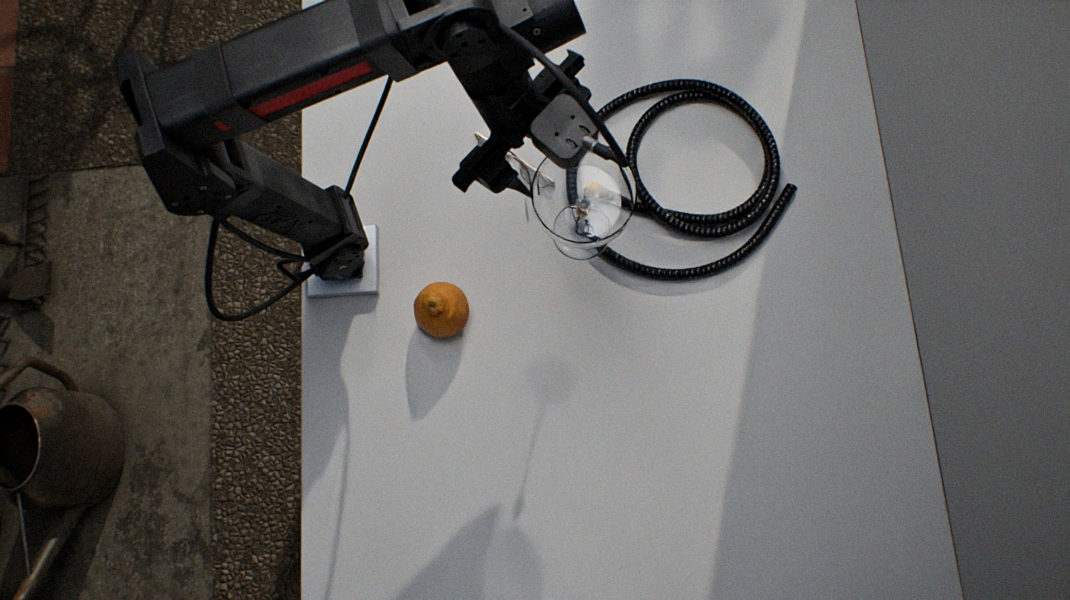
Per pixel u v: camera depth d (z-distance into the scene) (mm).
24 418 1592
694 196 1011
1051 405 726
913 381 954
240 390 1723
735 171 1018
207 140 568
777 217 988
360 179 1020
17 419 1572
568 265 991
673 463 934
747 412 947
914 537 912
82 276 1786
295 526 1656
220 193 617
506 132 682
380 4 537
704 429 943
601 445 940
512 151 1027
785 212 1005
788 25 1066
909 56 941
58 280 1784
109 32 1927
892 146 997
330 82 558
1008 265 777
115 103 1884
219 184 602
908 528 915
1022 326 761
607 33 1065
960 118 843
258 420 1708
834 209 1005
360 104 1044
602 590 902
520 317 976
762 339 967
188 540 1651
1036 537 760
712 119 1035
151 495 1673
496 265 992
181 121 538
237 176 630
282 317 1760
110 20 1935
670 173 1018
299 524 1657
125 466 1688
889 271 986
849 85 1045
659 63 1054
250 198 674
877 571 904
